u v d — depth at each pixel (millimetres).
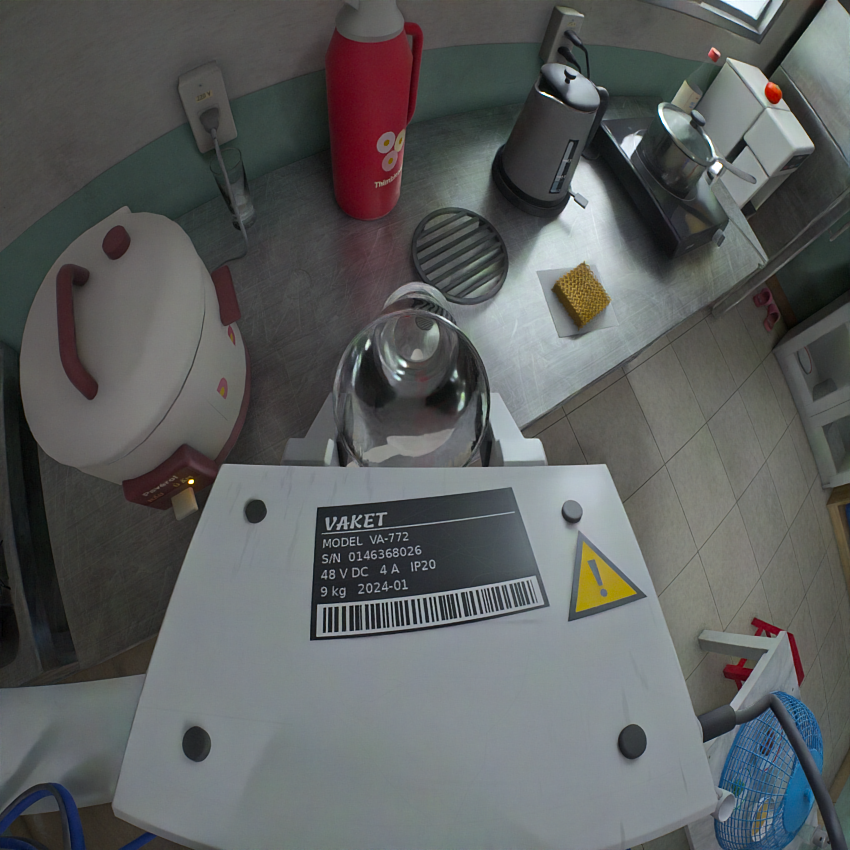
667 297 715
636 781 52
